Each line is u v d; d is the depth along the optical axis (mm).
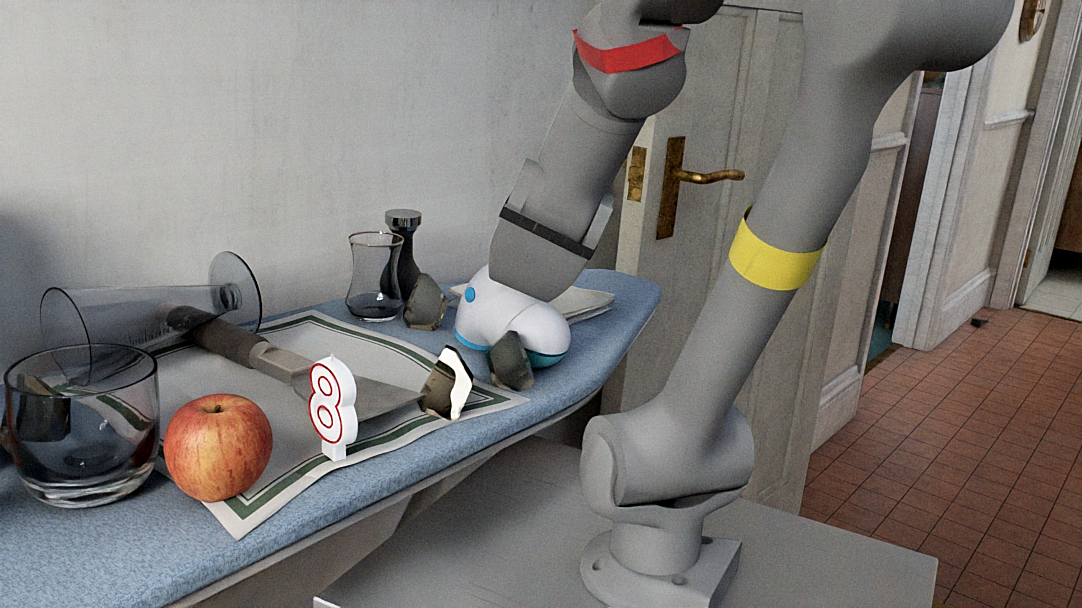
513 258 780
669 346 1497
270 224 981
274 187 974
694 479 621
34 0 742
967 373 3464
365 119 1051
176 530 574
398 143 1101
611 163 709
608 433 620
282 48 939
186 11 847
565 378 859
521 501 768
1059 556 2268
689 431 601
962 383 3359
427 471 694
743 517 771
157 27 829
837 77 430
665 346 1487
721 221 1509
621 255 1352
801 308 1882
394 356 877
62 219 803
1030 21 3597
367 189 1080
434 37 1106
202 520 587
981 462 2740
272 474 648
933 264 3585
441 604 629
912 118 2692
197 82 873
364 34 1019
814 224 490
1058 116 4086
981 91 3370
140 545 556
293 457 673
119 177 835
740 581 683
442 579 656
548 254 768
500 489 784
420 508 963
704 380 573
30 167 771
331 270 1066
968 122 3411
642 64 629
